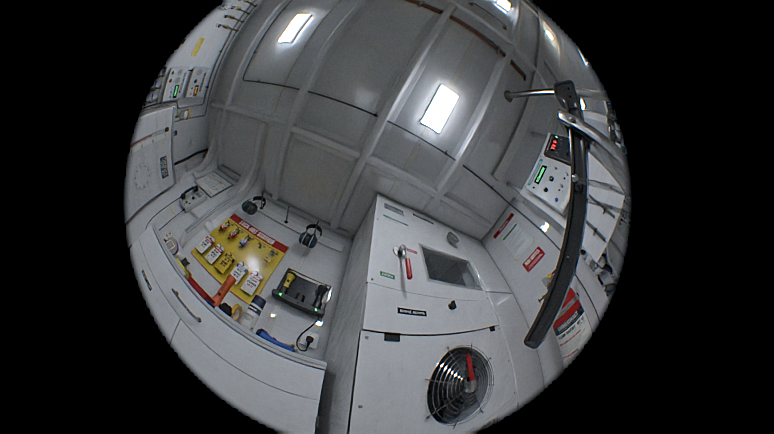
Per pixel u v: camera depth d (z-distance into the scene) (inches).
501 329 15.04
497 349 10.78
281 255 31.98
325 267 36.62
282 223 40.56
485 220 45.34
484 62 23.51
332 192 44.89
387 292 17.14
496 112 30.54
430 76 28.75
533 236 28.88
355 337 11.62
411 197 44.42
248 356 5.26
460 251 36.26
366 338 10.82
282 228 39.67
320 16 18.35
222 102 28.80
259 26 14.79
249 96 30.11
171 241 6.92
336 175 42.44
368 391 5.44
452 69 26.84
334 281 34.24
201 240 19.04
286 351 8.62
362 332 11.37
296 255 35.01
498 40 17.05
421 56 25.14
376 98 32.66
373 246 24.10
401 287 18.92
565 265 2.31
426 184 41.59
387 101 31.53
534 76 18.99
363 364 8.14
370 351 9.65
